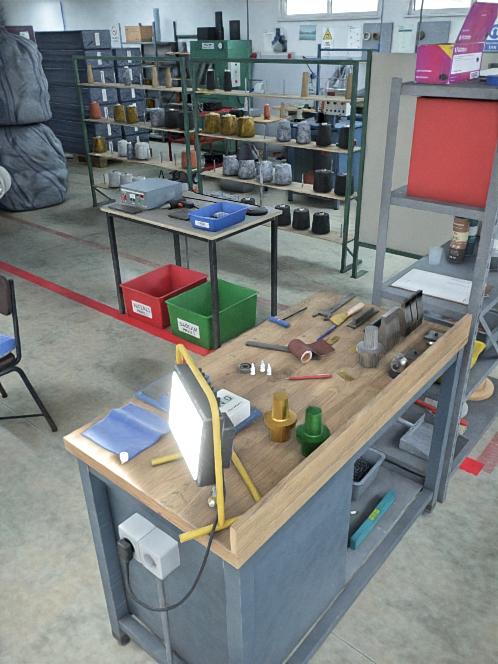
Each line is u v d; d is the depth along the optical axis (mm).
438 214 3870
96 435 1475
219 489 1138
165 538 1282
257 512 1143
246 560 1167
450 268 2350
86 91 7892
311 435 1358
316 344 1858
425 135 1891
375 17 7386
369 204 4180
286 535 1403
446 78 1808
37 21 11913
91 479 1496
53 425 2811
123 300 3958
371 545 1989
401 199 1977
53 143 6392
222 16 8925
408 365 1758
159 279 4118
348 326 1991
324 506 1535
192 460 1155
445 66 1797
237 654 1311
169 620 1611
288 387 1662
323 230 4644
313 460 1276
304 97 4283
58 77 8196
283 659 1627
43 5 11601
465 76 1893
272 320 2026
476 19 1771
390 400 1542
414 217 3990
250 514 1136
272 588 1429
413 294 1923
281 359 1804
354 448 1442
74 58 5758
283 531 1282
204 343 3514
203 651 1539
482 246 1851
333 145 4414
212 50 8495
